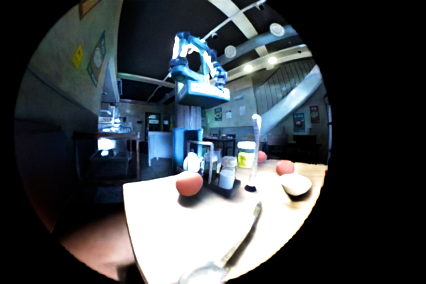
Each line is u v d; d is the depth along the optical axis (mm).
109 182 523
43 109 206
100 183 494
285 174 176
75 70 420
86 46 437
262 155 367
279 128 2159
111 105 5000
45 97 207
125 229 270
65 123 414
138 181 617
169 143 2547
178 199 188
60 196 202
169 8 806
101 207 365
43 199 99
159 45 1654
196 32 1279
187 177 194
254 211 100
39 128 164
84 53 454
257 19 599
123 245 189
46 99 216
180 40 446
